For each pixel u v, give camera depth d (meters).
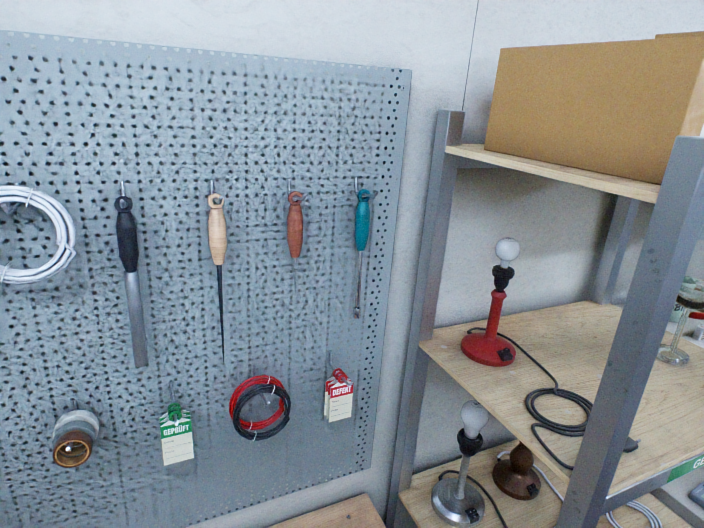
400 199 0.862
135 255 0.618
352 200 0.782
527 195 0.999
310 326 0.836
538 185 1.003
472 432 0.966
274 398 0.858
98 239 0.633
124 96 0.588
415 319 0.939
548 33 0.874
